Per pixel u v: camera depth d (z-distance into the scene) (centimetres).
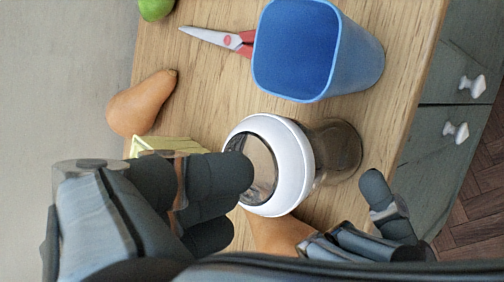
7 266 50.5
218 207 12.0
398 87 27.2
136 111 44.9
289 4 22.9
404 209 20.8
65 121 50.3
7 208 47.8
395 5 26.6
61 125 50.1
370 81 26.3
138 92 44.5
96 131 54.9
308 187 22.3
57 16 44.0
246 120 23.6
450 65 35.0
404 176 39.5
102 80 52.5
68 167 6.1
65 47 46.4
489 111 86.4
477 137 85.9
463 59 39.2
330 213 32.5
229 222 13.7
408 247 17.8
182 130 46.0
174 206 8.7
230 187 9.7
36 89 45.5
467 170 94.1
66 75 48.0
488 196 97.3
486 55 56.9
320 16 24.8
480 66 51.3
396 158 28.6
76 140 52.8
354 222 30.9
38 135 47.9
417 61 26.0
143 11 42.7
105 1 48.2
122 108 44.6
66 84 48.5
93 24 48.2
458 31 36.2
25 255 52.3
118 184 5.0
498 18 55.0
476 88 40.1
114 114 44.8
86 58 49.3
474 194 100.0
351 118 30.2
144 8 42.3
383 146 28.5
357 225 30.7
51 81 46.7
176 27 45.0
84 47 48.5
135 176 7.0
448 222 105.8
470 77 46.8
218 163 9.5
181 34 44.5
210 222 13.3
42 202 51.8
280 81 25.4
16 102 44.0
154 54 48.8
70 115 50.6
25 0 40.3
